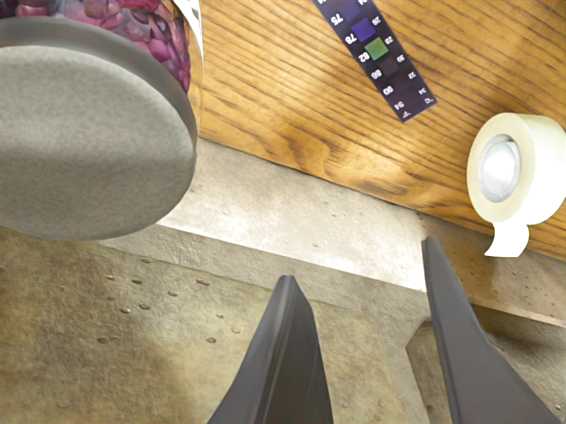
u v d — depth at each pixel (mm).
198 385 188
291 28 230
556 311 357
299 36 233
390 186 313
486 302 322
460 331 81
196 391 186
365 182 308
